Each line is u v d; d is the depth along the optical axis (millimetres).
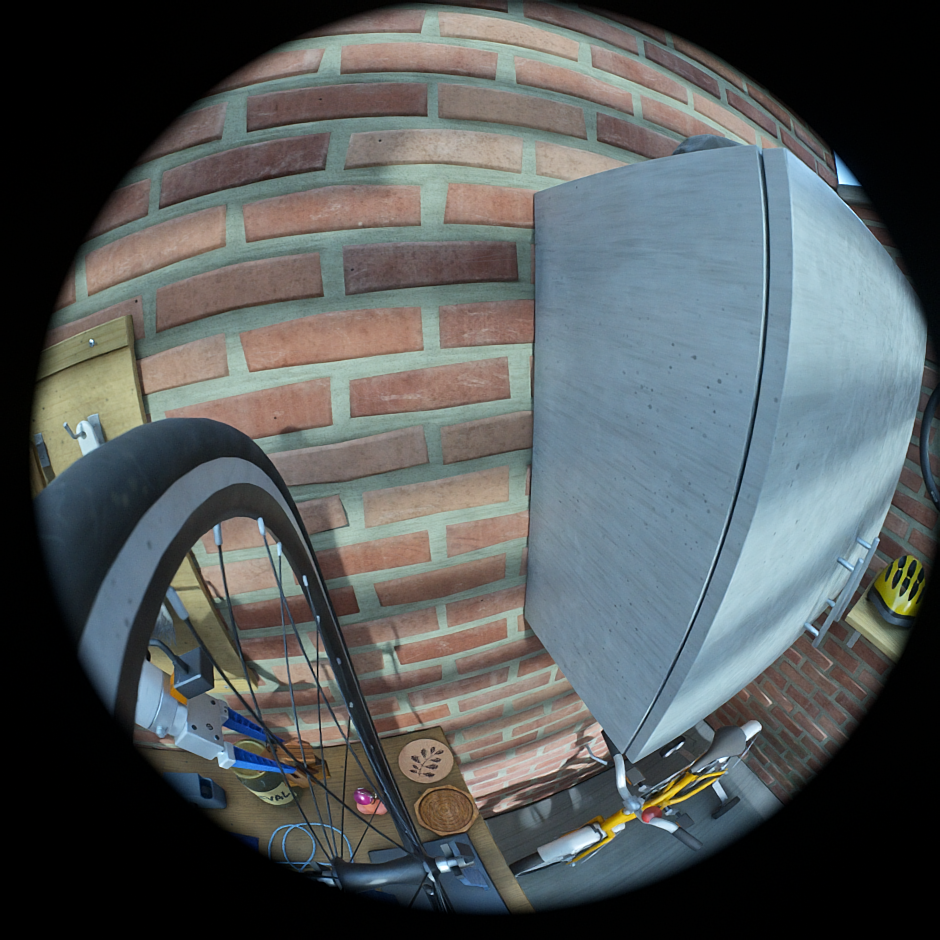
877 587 556
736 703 1198
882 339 249
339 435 411
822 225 155
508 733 778
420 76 285
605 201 283
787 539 259
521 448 499
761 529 227
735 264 191
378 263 358
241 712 496
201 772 446
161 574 74
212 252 291
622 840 899
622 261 286
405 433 436
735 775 1041
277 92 238
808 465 230
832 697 767
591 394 365
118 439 71
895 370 301
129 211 224
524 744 837
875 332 234
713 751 803
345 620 501
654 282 260
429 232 367
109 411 276
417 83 288
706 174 184
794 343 174
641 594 332
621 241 280
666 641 302
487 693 677
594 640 418
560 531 462
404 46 257
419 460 454
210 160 245
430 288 390
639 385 301
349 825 435
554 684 748
